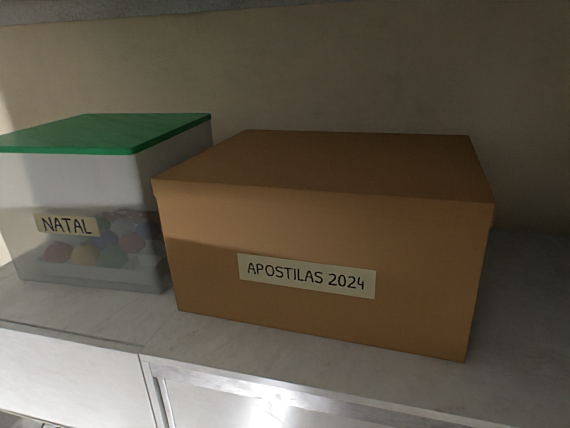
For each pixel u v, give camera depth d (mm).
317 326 639
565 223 942
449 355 584
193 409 665
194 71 1038
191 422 682
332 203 539
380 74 918
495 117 890
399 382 555
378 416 543
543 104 855
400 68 902
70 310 739
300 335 651
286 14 921
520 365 575
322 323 633
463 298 540
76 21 1071
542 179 916
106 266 809
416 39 869
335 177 587
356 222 543
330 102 976
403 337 596
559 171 900
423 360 591
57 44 1115
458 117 911
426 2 836
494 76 858
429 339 583
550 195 926
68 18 1065
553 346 607
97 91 1143
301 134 867
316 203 547
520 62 835
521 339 624
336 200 536
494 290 744
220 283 666
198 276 675
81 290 799
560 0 775
